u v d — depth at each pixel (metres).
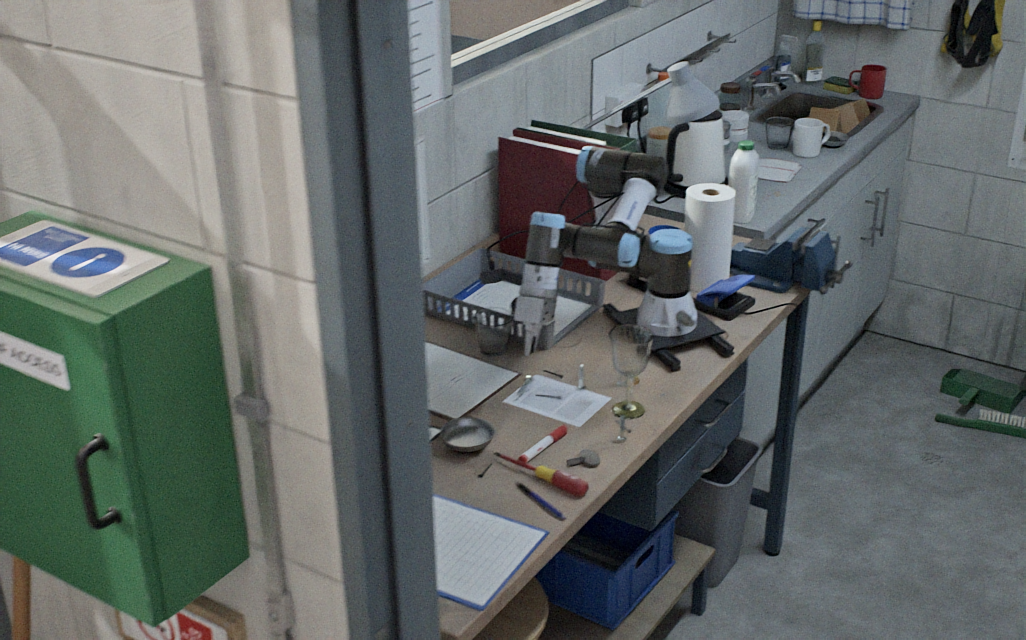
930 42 4.116
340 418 1.570
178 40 1.456
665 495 2.679
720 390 2.804
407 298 1.571
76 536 1.684
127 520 1.595
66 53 1.576
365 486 1.623
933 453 3.953
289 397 1.609
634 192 2.462
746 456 3.396
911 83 4.204
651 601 3.060
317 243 1.466
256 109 1.431
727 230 2.902
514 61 3.071
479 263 3.048
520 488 2.283
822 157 3.707
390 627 1.764
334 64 1.366
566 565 2.972
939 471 3.870
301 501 1.684
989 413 4.083
